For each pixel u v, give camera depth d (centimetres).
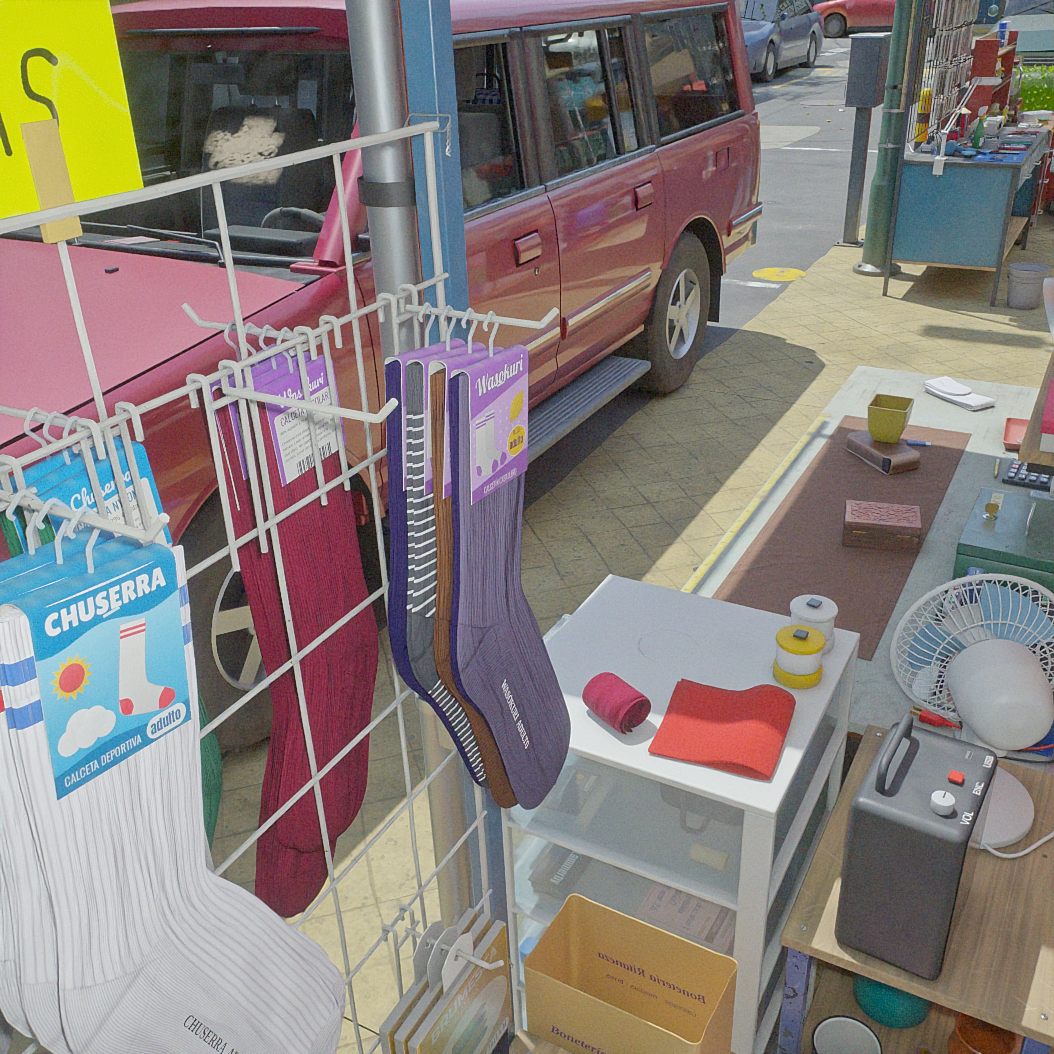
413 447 67.1
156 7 331.6
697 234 499.3
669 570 349.3
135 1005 50.7
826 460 240.3
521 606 77.9
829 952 116.0
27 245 296.0
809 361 528.4
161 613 47.1
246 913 57.3
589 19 376.0
